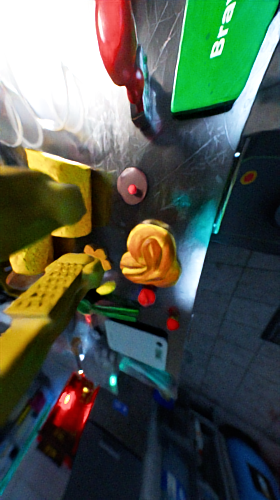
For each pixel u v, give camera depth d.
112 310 0.401
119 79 0.129
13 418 5.437
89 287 0.076
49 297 0.055
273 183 0.589
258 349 1.285
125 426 1.620
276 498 1.646
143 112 0.167
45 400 4.584
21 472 1.992
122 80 0.129
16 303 0.054
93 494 1.445
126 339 0.450
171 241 0.235
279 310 1.058
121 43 0.115
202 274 1.127
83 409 2.239
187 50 0.155
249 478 1.692
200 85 0.159
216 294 1.171
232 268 1.024
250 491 1.659
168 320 0.338
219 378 1.653
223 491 1.818
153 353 0.430
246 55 0.146
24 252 0.310
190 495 1.770
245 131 0.715
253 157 0.581
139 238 0.230
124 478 1.441
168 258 0.234
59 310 0.056
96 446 1.551
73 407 2.267
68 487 1.491
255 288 1.040
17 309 0.053
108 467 1.483
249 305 1.119
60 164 0.187
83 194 0.224
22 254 0.312
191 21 0.150
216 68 0.153
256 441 1.873
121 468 1.465
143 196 0.231
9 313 0.052
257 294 1.057
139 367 0.514
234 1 0.141
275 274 0.956
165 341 0.383
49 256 0.359
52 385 4.476
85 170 0.207
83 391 2.390
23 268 0.334
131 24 0.114
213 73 0.154
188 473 1.897
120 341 0.468
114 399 1.772
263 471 1.718
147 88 0.169
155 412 2.208
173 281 0.257
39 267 0.348
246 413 1.733
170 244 0.230
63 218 0.052
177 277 0.255
